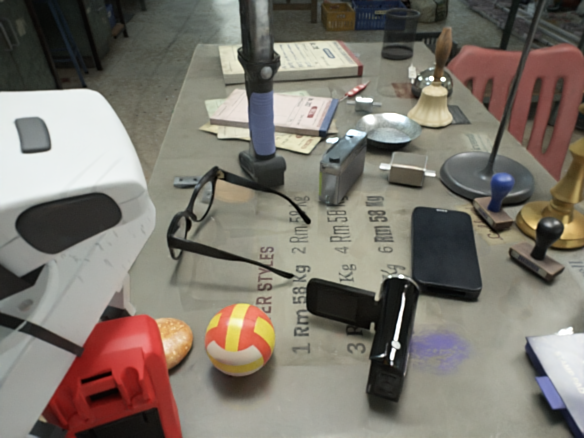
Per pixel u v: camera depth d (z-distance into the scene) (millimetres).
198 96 935
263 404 393
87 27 3316
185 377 413
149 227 291
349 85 991
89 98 186
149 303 484
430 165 719
